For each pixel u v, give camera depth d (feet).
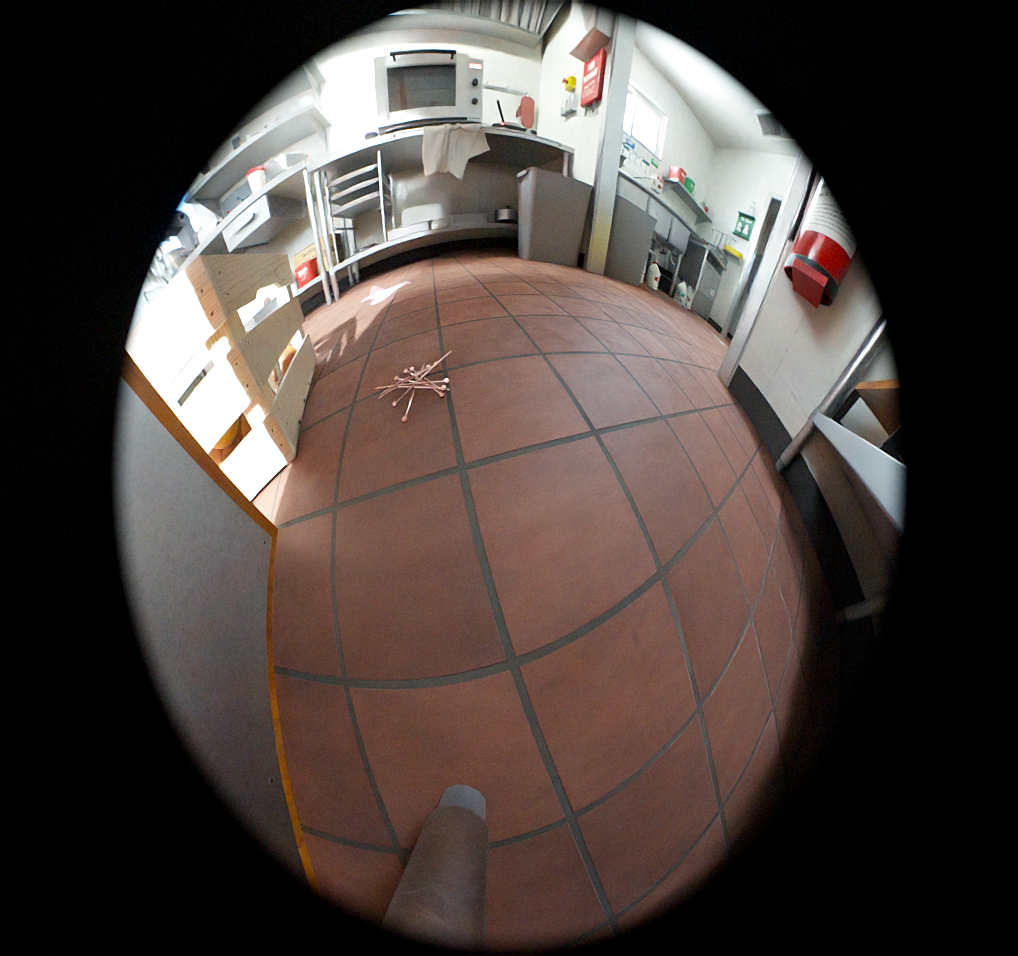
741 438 0.991
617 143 1.033
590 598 0.514
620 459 0.752
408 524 0.595
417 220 3.402
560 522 0.624
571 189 1.973
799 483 0.631
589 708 0.355
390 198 2.542
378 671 0.370
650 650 0.418
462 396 0.873
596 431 0.813
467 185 3.033
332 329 1.607
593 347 1.193
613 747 0.276
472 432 0.776
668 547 0.579
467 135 1.230
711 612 0.436
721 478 0.749
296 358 0.742
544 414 0.839
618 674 0.397
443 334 1.183
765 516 0.625
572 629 0.474
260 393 0.396
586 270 3.304
